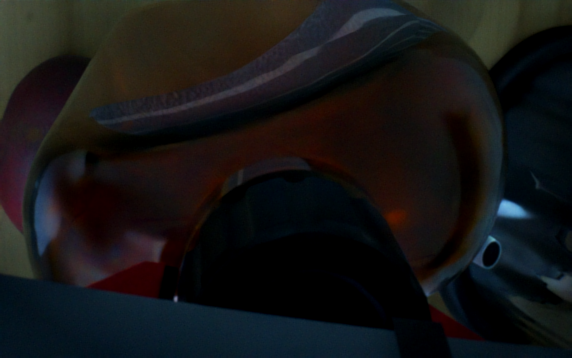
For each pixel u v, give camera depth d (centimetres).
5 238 39.6
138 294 12.4
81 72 35.3
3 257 39.7
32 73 35.3
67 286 7.9
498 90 52.8
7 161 34.1
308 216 11.0
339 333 7.9
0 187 34.7
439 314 13.5
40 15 38.8
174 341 7.4
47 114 33.8
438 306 55.8
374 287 10.7
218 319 7.8
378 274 10.7
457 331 12.9
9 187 34.1
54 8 39.1
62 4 39.3
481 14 53.3
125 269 13.2
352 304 10.7
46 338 7.1
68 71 35.1
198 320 7.8
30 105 34.0
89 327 7.4
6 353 6.8
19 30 38.4
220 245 10.9
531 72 53.9
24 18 38.4
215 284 10.6
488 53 54.2
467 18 52.7
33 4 38.6
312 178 12.2
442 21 51.7
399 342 7.8
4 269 39.8
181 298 11.2
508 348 8.1
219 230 11.4
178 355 7.2
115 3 40.6
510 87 53.1
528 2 55.3
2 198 34.8
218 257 10.6
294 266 10.6
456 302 54.1
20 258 40.2
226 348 7.5
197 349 7.4
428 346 7.8
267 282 10.6
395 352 7.8
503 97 52.9
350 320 10.7
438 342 7.9
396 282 10.8
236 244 10.8
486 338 56.2
